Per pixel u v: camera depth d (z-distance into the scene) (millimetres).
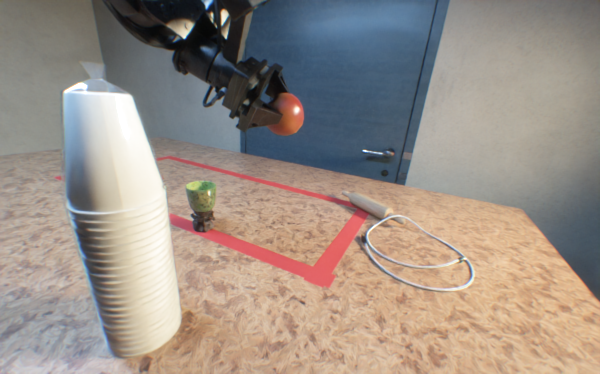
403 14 1030
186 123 1776
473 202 903
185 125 1786
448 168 1116
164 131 1906
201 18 358
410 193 946
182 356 314
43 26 1663
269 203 768
